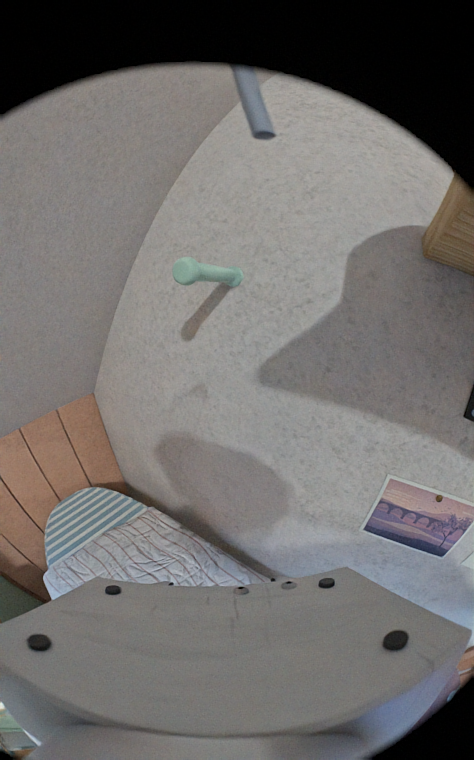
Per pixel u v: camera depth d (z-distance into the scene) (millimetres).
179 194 160
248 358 229
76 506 561
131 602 58
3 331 213
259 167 95
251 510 350
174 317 271
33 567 572
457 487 102
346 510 217
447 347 82
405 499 153
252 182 111
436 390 103
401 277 86
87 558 419
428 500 131
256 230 144
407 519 155
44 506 577
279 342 195
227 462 336
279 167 86
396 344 117
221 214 153
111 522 513
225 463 341
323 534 258
